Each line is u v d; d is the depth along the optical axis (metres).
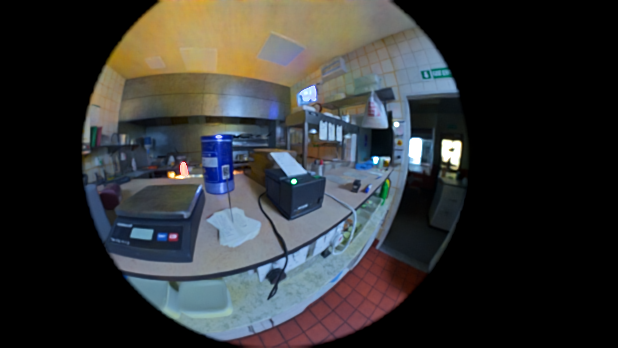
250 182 0.634
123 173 1.076
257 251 0.190
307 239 0.224
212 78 1.788
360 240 0.446
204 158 0.433
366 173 0.759
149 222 0.136
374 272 0.588
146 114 1.261
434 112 1.314
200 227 0.237
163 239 0.123
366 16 0.434
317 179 0.324
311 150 2.178
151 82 1.177
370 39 0.728
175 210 0.176
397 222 1.201
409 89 0.599
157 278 0.067
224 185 0.465
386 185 0.711
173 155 2.460
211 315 0.103
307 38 1.030
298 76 2.096
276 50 1.286
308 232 0.248
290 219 0.293
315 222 0.287
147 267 0.069
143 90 1.120
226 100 2.006
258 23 0.803
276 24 0.828
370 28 0.565
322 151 1.926
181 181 0.553
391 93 0.735
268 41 1.095
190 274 0.103
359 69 1.085
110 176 0.652
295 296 0.221
